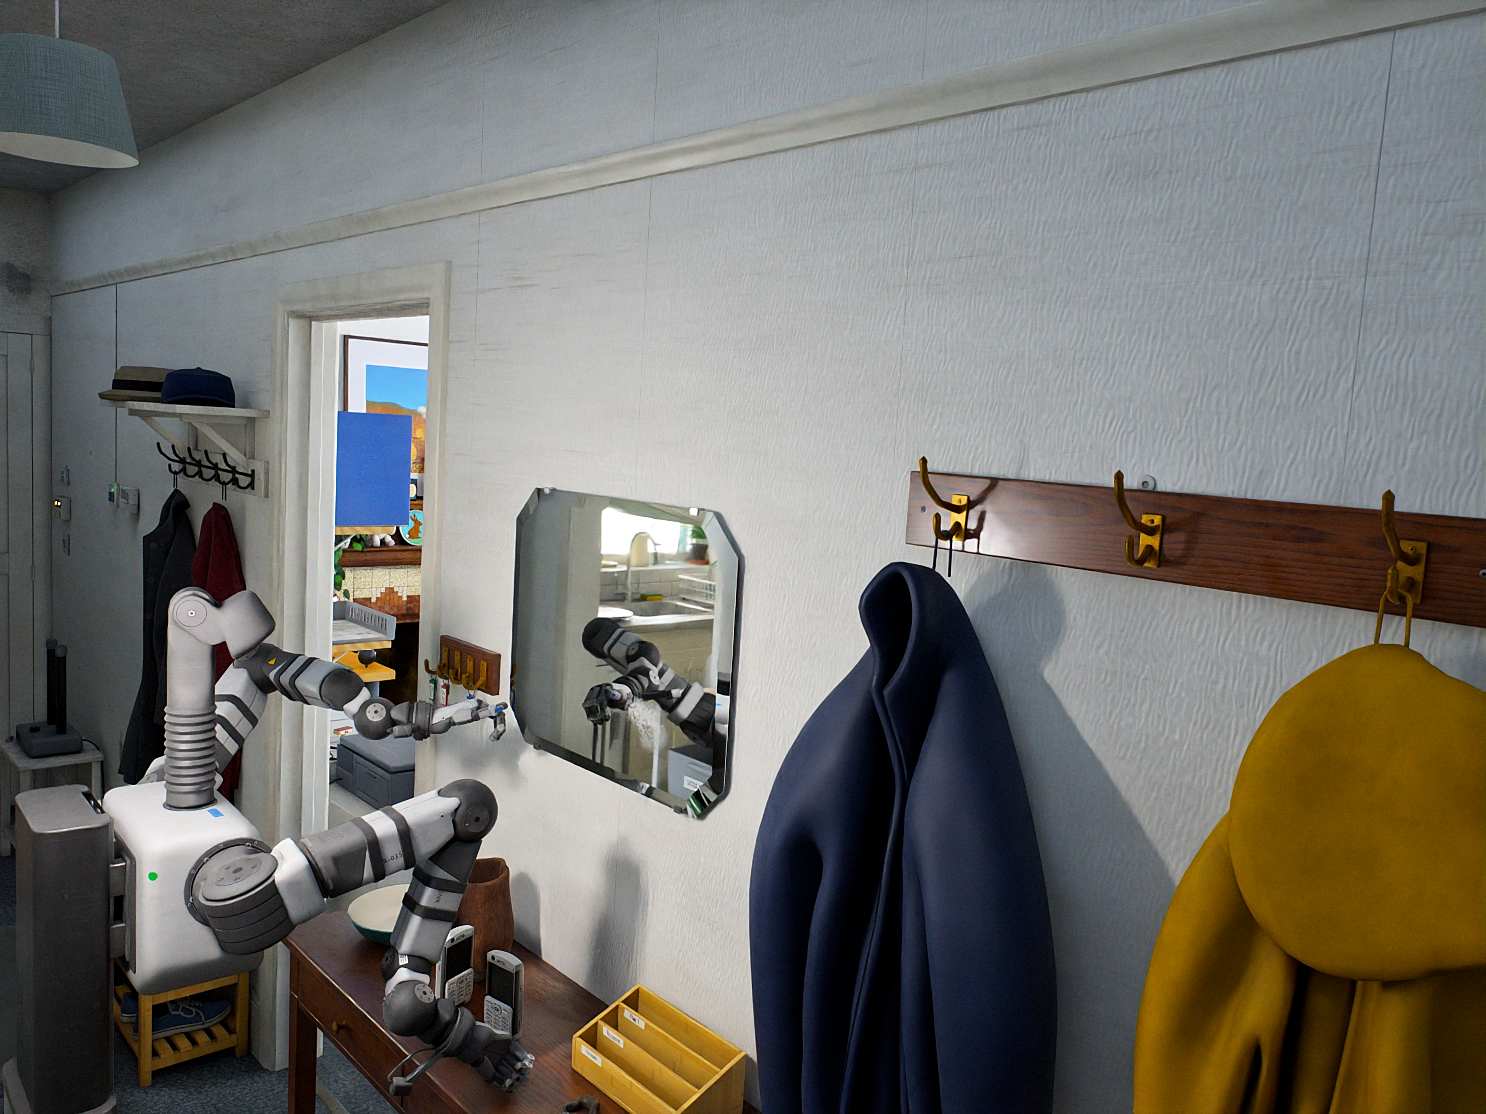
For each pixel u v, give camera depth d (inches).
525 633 80.59
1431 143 38.49
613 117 72.40
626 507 71.53
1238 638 43.77
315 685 73.72
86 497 173.58
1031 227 50.05
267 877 56.74
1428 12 38.21
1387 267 39.59
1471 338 37.77
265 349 117.57
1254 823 39.44
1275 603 42.71
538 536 79.01
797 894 55.04
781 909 55.17
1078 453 48.64
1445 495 38.46
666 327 69.01
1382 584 39.35
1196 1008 41.47
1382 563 39.33
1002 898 45.39
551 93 77.51
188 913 58.99
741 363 64.15
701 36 65.94
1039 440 50.04
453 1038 60.63
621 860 73.87
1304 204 41.57
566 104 76.22
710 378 66.14
